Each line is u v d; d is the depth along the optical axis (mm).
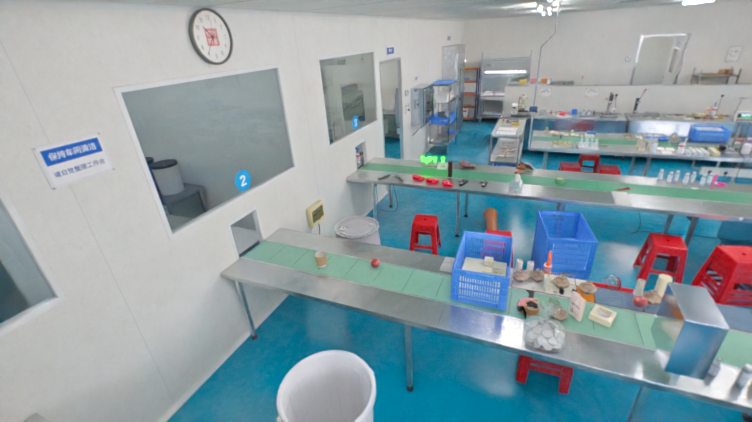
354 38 4593
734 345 2039
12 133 1707
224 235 3001
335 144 4475
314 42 3819
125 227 2246
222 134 4349
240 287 3079
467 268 2737
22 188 1766
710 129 5354
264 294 3578
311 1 2684
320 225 4398
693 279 3470
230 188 4710
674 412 2488
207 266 2878
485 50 10132
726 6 7898
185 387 2827
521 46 9747
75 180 1963
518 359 2961
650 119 6634
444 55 8521
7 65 1662
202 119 4372
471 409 2596
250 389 2857
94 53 1975
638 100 6833
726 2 7872
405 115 6711
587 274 3444
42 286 2926
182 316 2718
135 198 2281
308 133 3925
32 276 2917
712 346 1635
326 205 4470
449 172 4619
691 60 8509
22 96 1723
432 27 7565
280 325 3483
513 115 7616
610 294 2478
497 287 2332
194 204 5158
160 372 2604
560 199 3868
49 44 1792
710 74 8134
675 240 3580
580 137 5901
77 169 1965
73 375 2080
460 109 9653
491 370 2882
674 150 5055
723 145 4902
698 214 3422
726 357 1971
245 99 3983
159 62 2314
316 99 3984
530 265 2668
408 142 7064
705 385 1830
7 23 1645
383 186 6141
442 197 5941
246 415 2659
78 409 2127
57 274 1945
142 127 4877
